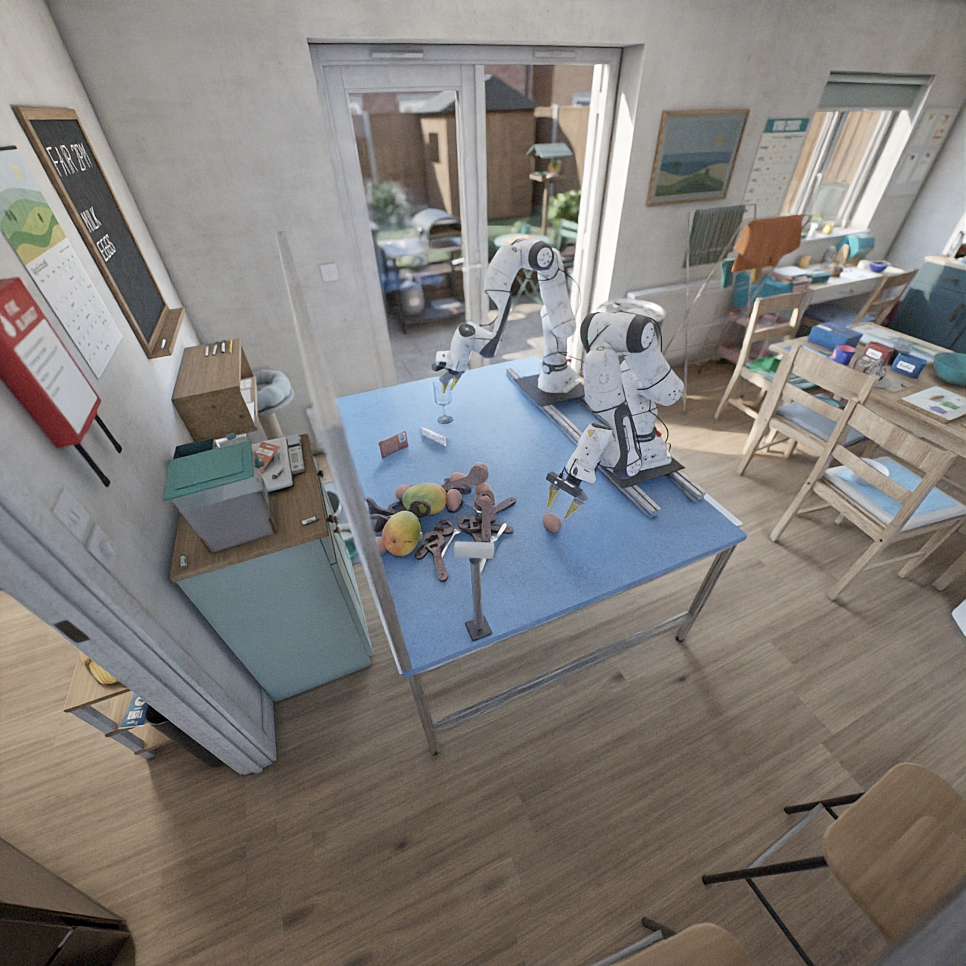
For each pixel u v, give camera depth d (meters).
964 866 0.852
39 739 1.683
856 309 3.767
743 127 2.812
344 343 2.682
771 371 2.814
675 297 3.349
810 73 2.776
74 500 0.911
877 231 3.920
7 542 0.760
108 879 1.362
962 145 3.488
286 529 1.333
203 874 1.371
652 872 1.353
